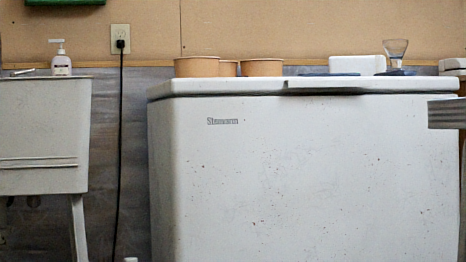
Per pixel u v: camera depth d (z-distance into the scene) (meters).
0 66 2.695
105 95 2.844
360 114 2.417
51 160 2.208
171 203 2.322
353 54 3.097
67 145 2.215
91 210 2.836
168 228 2.391
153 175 2.651
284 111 2.359
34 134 2.191
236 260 2.330
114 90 2.851
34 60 2.811
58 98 2.199
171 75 2.899
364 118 2.420
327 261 2.397
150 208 2.748
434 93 2.496
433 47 3.181
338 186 2.402
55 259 2.806
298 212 2.373
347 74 2.585
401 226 2.454
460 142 2.648
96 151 2.838
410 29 3.156
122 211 2.862
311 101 2.379
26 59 2.804
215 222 2.314
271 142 2.351
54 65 2.721
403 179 2.454
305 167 2.377
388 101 2.439
